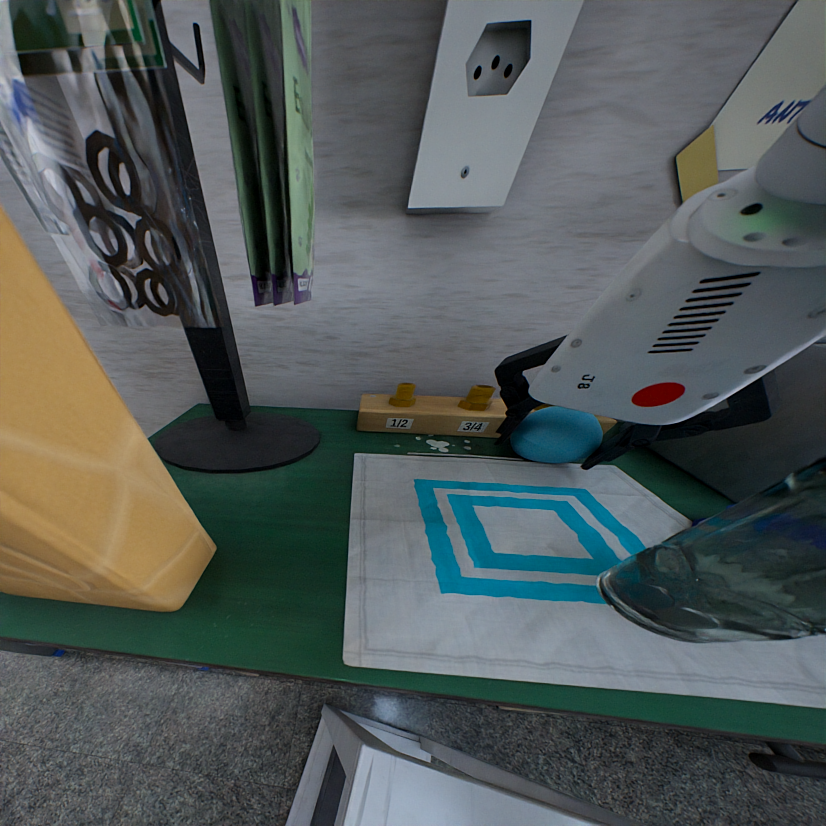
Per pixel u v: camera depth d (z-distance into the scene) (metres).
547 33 0.152
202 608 0.150
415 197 0.207
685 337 0.129
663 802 0.677
